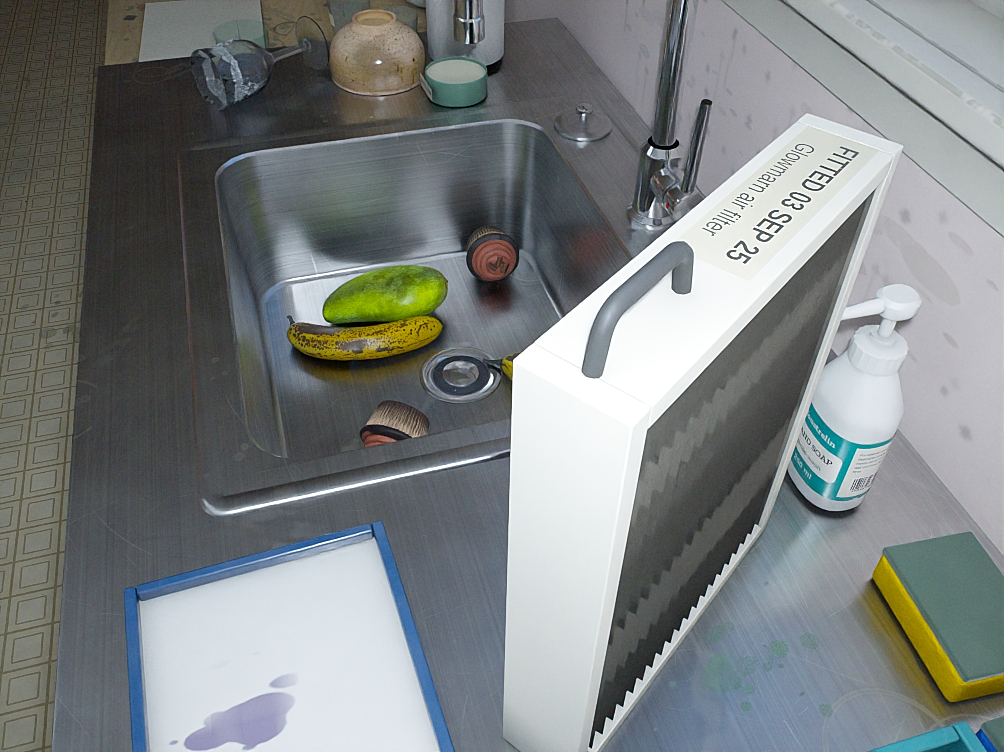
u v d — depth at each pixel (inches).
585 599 14.54
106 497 25.25
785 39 29.25
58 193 101.21
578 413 11.93
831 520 25.04
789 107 30.24
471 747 20.27
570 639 15.64
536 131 41.03
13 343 82.96
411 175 41.62
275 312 41.56
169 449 26.57
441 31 43.56
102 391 28.28
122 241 34.08
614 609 15.87
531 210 43.50
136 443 26.72
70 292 88.48
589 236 37.27
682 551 17.91
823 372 23.66
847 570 23.85
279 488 25.39
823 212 14.94
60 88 119.51
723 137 34.92
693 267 13.79
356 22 42.10
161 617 22.27
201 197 36.17
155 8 62.38
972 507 25.31
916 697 21.29
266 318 41.25
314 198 40.94
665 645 21.65
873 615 22.88
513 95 43.15
